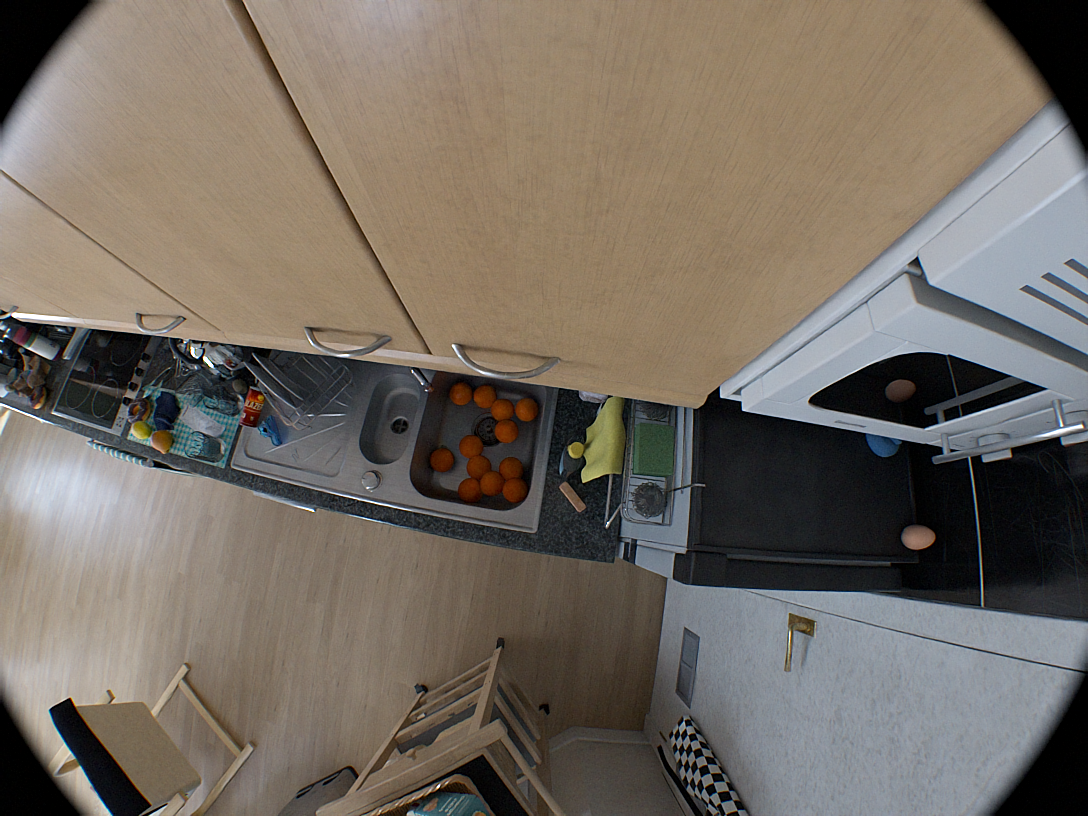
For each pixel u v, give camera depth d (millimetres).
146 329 455
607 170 189
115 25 98
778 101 128
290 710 1425
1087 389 186
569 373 479
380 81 148
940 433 353
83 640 1418
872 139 128
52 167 176
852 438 520
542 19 117
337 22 118
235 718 1383
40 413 959
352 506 899
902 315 192
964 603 371
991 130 98
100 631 1451
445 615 1616
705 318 310
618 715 1471
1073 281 113
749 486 496
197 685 1420
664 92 139
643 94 142
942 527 441
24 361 950
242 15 111
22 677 1271
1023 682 257
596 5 109
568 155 183
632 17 111
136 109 146
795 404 361
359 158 196
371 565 1680
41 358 994
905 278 188
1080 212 84
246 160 195
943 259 149
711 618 1173
